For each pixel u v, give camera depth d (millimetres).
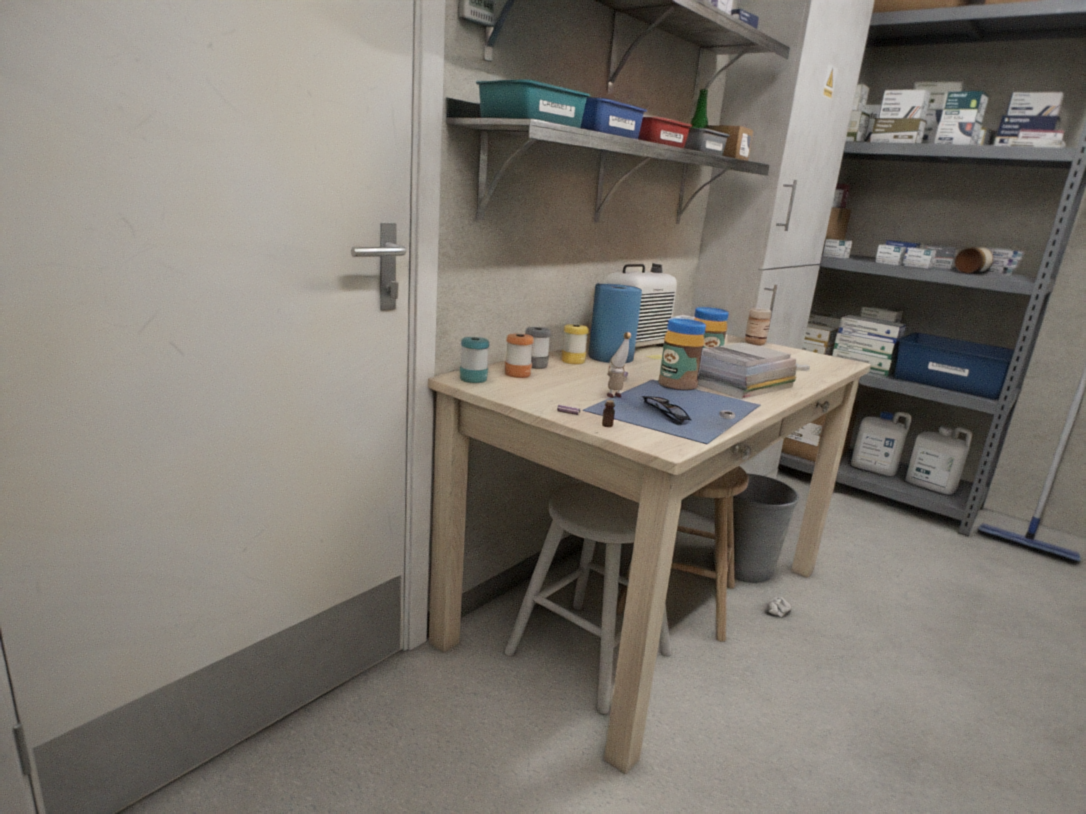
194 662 1356
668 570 1383
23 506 1054
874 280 3170
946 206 2934
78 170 995
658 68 2031
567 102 1468
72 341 1047
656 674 1829
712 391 1715
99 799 1277
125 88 1013
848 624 2122
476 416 1603
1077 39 2566
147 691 1295
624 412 1484
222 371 1242
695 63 2178
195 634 1342
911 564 2519
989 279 2557
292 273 1298
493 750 1541
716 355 1712
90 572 1157
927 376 2802
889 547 2633
